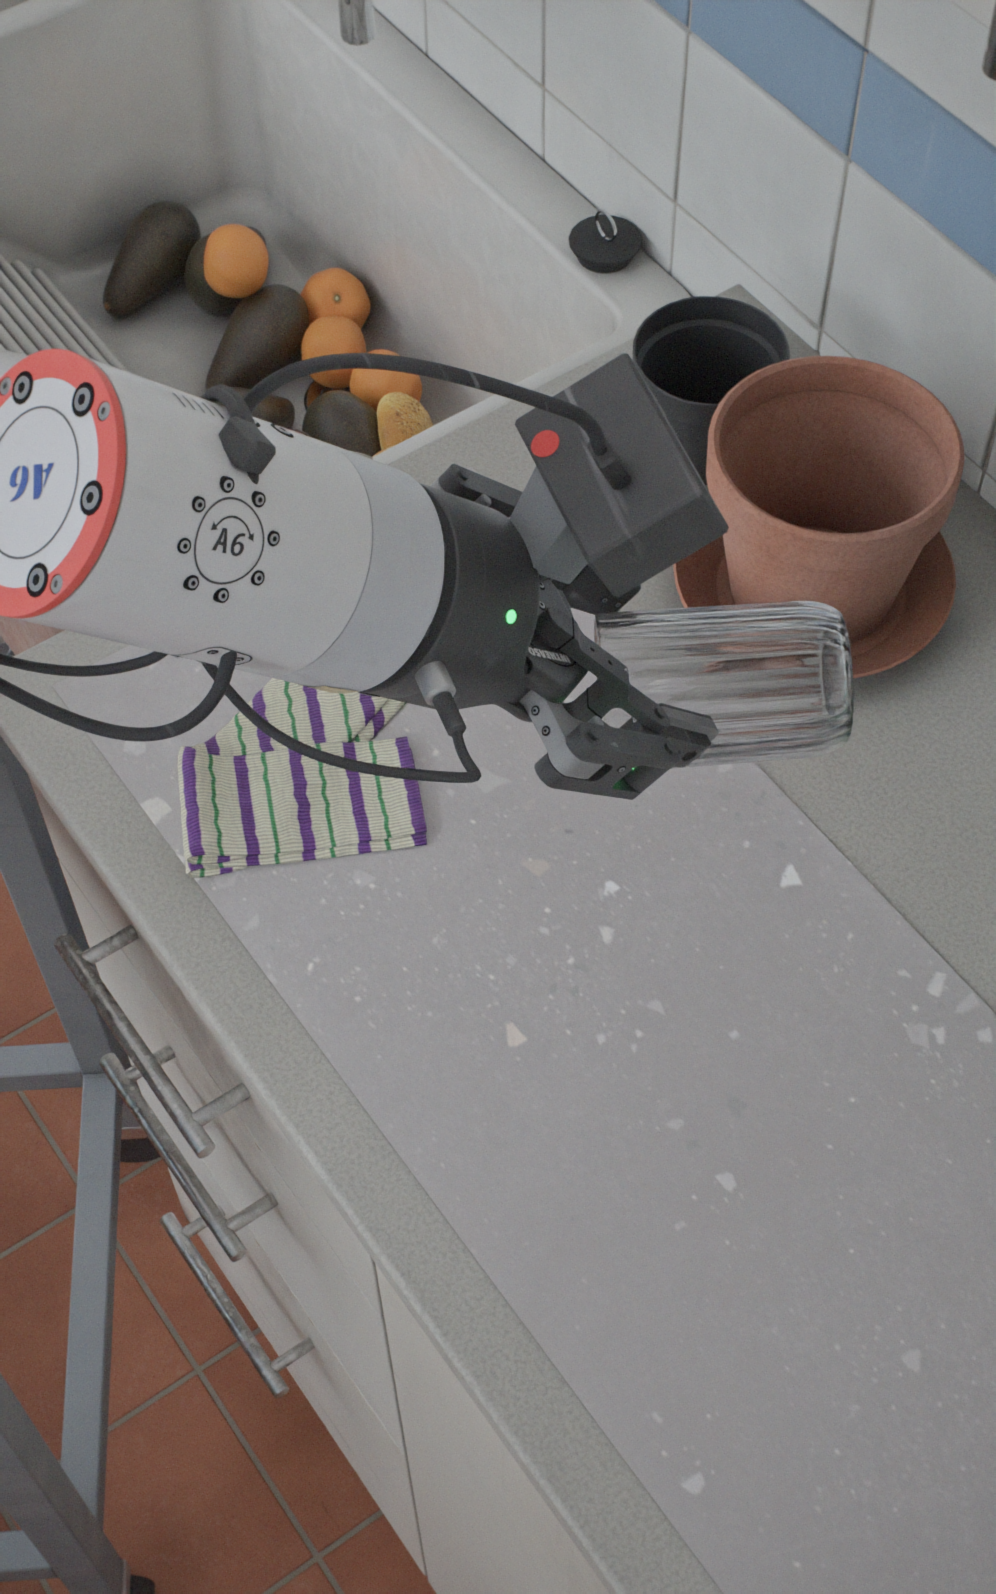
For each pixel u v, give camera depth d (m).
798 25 1.187
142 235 1.743
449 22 1.528
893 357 1.271
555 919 1.097
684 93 1.322
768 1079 1.043
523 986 1.074
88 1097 1.808
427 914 1.099
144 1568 1.782
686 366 1.277
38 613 0.587
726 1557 0.912
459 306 1.624
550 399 0.646
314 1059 1.052
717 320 1.257
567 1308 0.977
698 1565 0.911
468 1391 0.969
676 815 1.134
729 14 1.237
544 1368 0.961
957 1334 0.968
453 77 1.565
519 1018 1.064
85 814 1.138
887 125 1.165
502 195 1.488
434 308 1.664
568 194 1.487
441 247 1.599
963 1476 0.931
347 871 1.115
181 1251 1.542
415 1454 1.334
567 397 0.705
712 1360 0.962
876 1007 1.066
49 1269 1.935
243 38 1.716
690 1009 1.066
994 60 0.574
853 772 1.151
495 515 0.716
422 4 1.549
